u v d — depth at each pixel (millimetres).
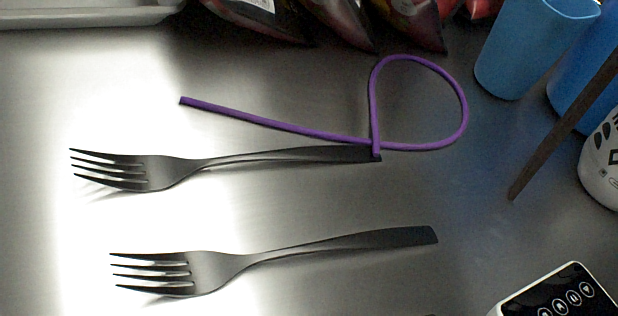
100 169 367
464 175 467
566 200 486
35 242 323
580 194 497
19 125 369
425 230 413
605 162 475
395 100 500
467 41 596
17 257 315
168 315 321
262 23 431
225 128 421
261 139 425
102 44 436
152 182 370
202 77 446
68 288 313
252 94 451
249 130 427
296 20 480
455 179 461
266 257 354
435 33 518
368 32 501
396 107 494
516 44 506
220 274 343
